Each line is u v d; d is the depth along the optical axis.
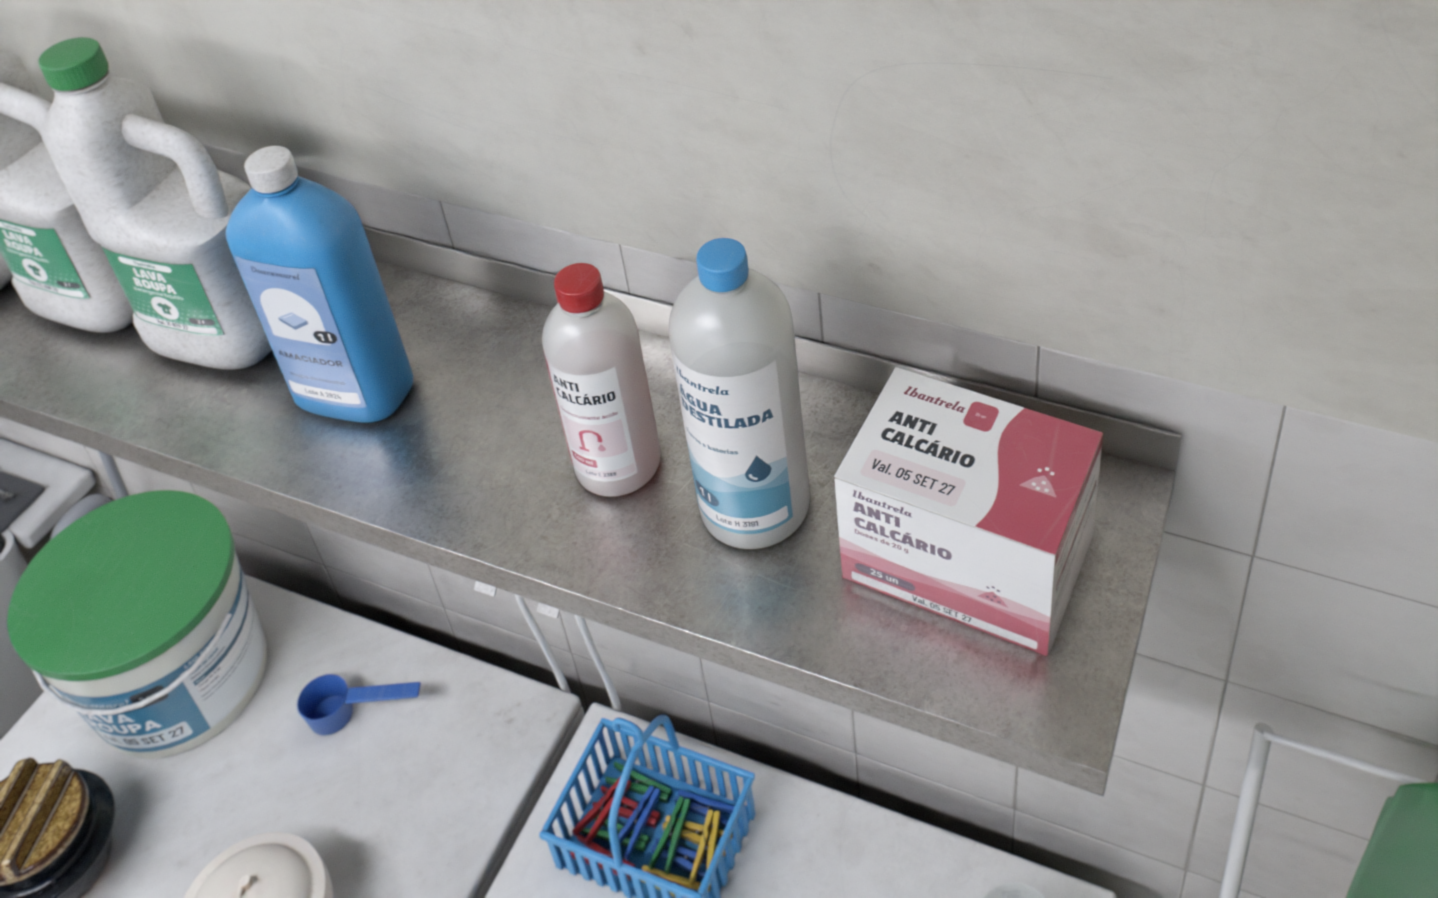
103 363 1.198
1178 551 1.113
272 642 1.636
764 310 0.900
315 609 1.669
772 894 1.379
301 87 1.188
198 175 1.078
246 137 1.262
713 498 0.982
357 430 1.123
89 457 1.819
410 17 1.084
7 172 1.145
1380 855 1.063
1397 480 0.980
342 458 1.100
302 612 1.667
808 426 1.103
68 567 1.495
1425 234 0.852
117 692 1.427
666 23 0.987
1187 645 1.179
